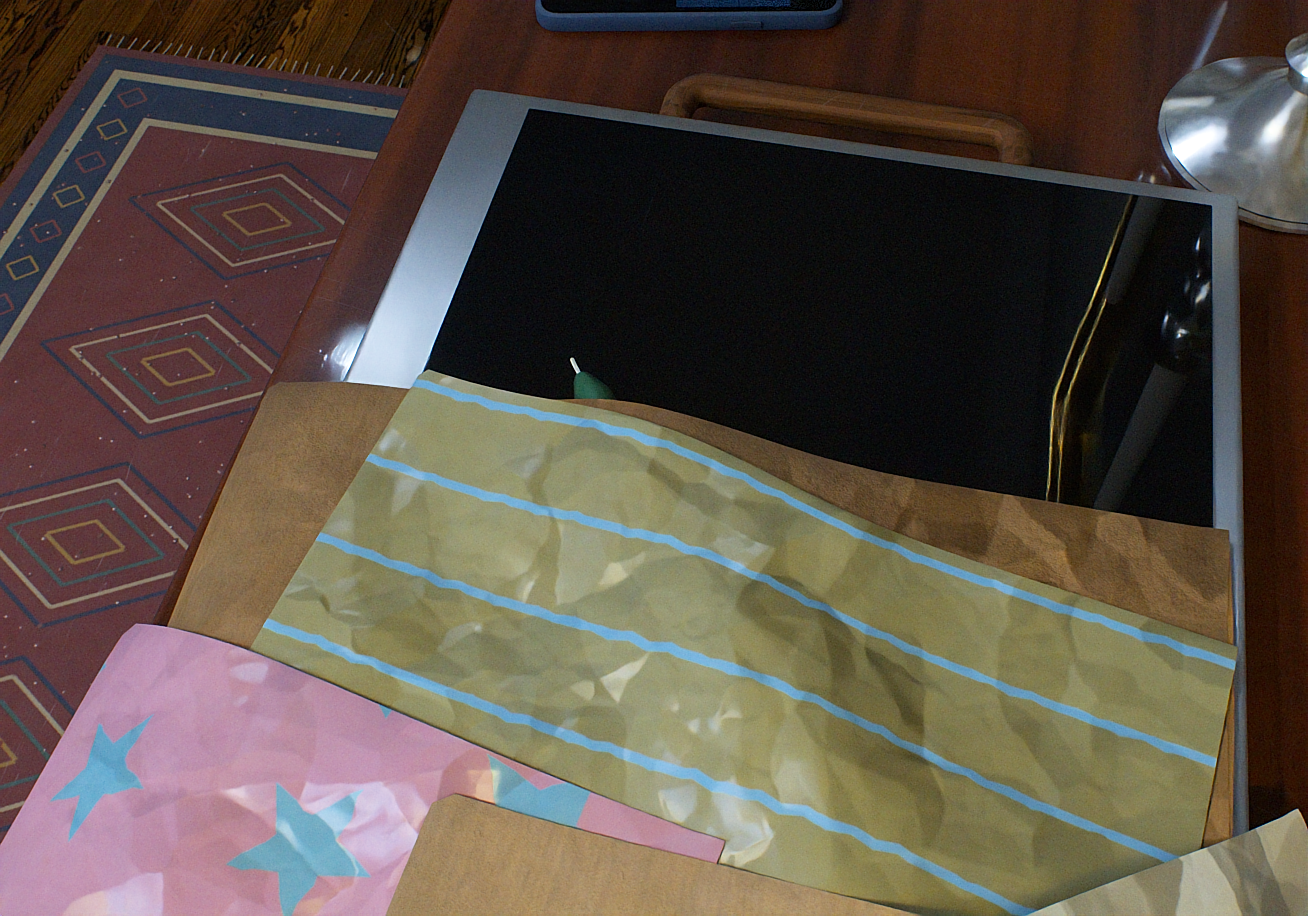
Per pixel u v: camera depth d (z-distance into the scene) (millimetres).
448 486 465
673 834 389
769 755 391
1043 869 383
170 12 2080
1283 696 459
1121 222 534
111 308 1741
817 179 550
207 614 450
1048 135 613
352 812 401
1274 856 402
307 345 552
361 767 409
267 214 1830
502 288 519
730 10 650
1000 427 480
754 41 653
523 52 651
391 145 616
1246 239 576
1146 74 635
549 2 655
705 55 648
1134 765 406
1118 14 660
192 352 1698
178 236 1810
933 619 432
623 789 400
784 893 371
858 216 538
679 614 420
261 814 401
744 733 395
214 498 511
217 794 405
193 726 420
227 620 445
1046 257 524
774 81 636
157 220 1827
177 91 1971
